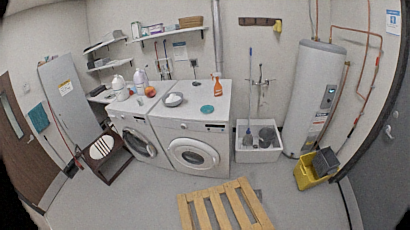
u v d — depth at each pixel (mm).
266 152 1334
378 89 468
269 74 1538
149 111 1047
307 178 852
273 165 1389
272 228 608
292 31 1246
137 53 1662
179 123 947
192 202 1043
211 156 1025
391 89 313
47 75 644
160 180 1277
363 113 637
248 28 1330
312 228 501
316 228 477
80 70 1525
